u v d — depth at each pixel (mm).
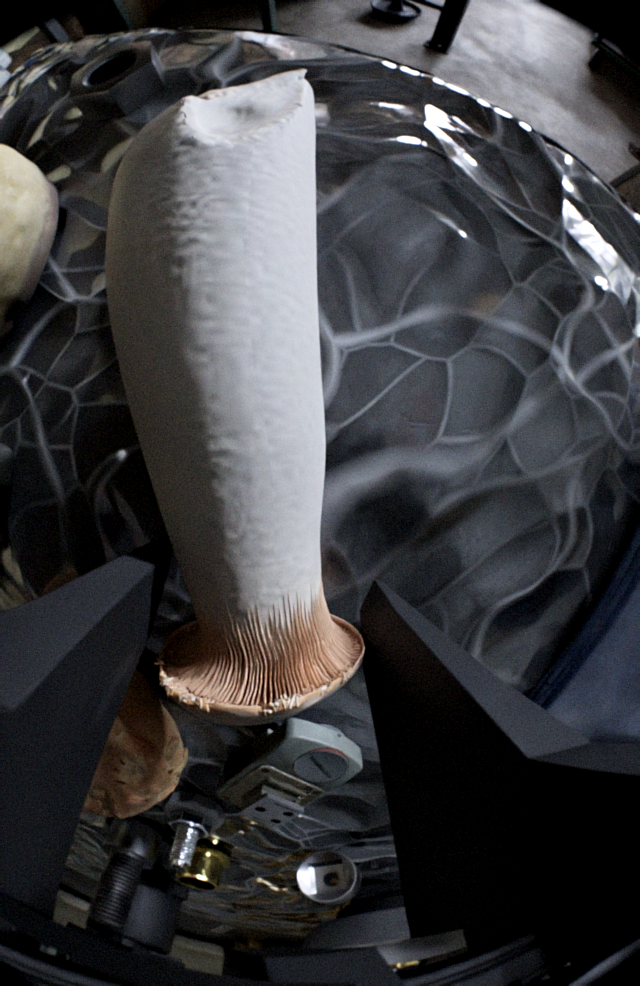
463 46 601
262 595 65
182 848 105
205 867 132
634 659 106
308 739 103
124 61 53
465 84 678
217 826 126
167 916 133
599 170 735
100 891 94
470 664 60
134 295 50
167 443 58
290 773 106
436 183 78
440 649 63
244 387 55
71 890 204
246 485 59
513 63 605
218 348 52
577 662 103
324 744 104
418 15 515
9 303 77
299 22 592
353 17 575
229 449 57
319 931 139
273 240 51
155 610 73
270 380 56
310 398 63
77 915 202
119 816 95
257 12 560
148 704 99
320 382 68
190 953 212
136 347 53
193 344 51
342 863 137
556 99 647
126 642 57
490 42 571
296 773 106
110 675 52
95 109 61
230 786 109
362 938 119
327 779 106
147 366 54
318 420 66
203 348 52
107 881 100
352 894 117
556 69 576
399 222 82
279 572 66
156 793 95
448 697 55
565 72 573
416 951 151
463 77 667
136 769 92
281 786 107
